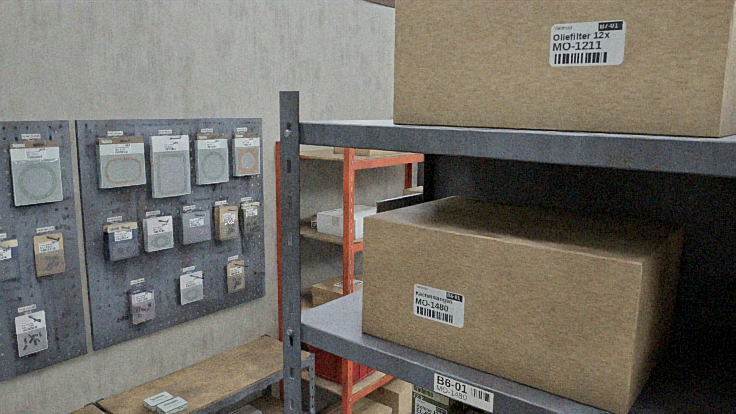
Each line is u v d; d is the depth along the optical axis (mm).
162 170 2315
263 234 2850
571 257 563
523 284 599
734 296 781
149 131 2291
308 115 3029
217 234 2601
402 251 694
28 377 2043
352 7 3200
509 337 618
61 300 2089
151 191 2331
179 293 2498
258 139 2698
